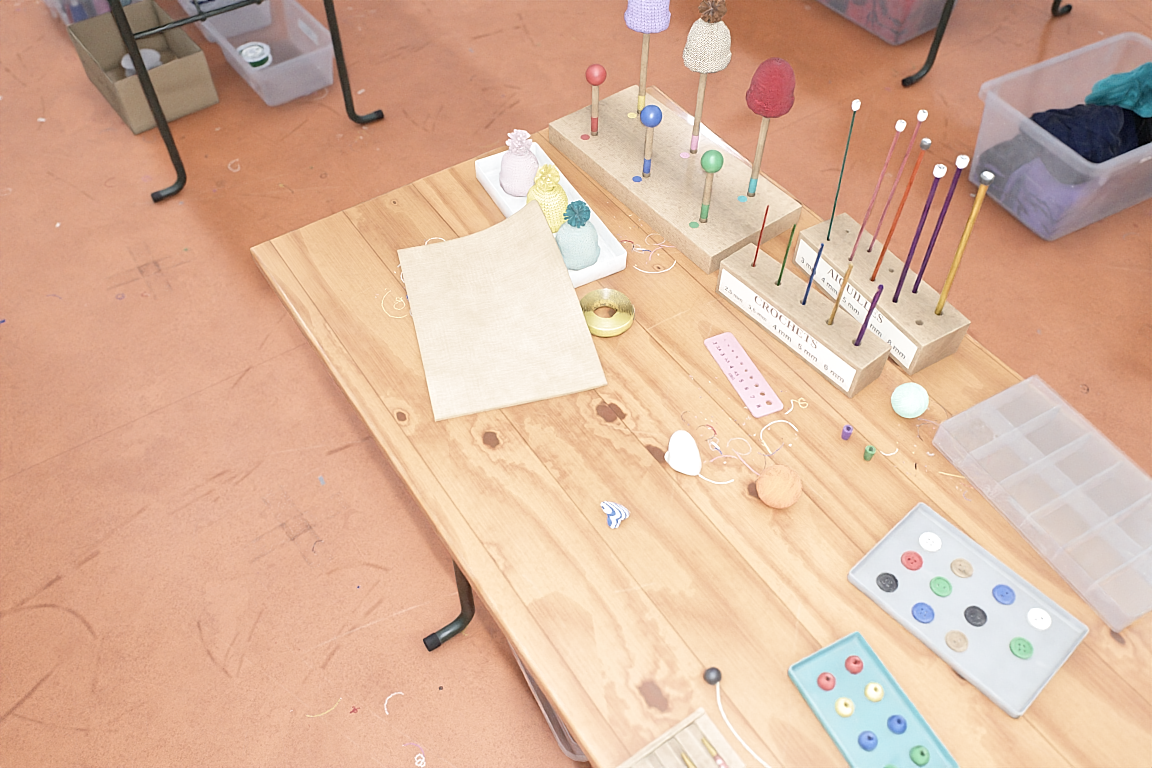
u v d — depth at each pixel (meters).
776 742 0.878
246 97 2.796
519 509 1.034
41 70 2.876
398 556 1.847
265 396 2.093
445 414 1.110
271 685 1.683
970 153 2.653
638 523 1.024
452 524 1.022
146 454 1.993
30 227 2.434
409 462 1.072
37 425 2.039
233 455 1.993
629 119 1.424
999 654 0.931
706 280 1.258
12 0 3.129
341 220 1.328
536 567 0.990
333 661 1.712
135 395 2.092
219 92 2.811
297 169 2.588
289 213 2.475
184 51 2.810
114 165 2.594
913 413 1.096
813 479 1.061
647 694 0.906
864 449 1.088
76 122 2.714
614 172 1.345
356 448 2.007
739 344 1.184
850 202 2.518
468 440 1.092
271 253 1.285
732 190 1.322
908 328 1.131
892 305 1.154
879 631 0.948
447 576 1.820
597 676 0.917
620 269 1.263
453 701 1.668
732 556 1.000
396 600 1.788
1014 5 3.153
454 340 1.182
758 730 0.885
